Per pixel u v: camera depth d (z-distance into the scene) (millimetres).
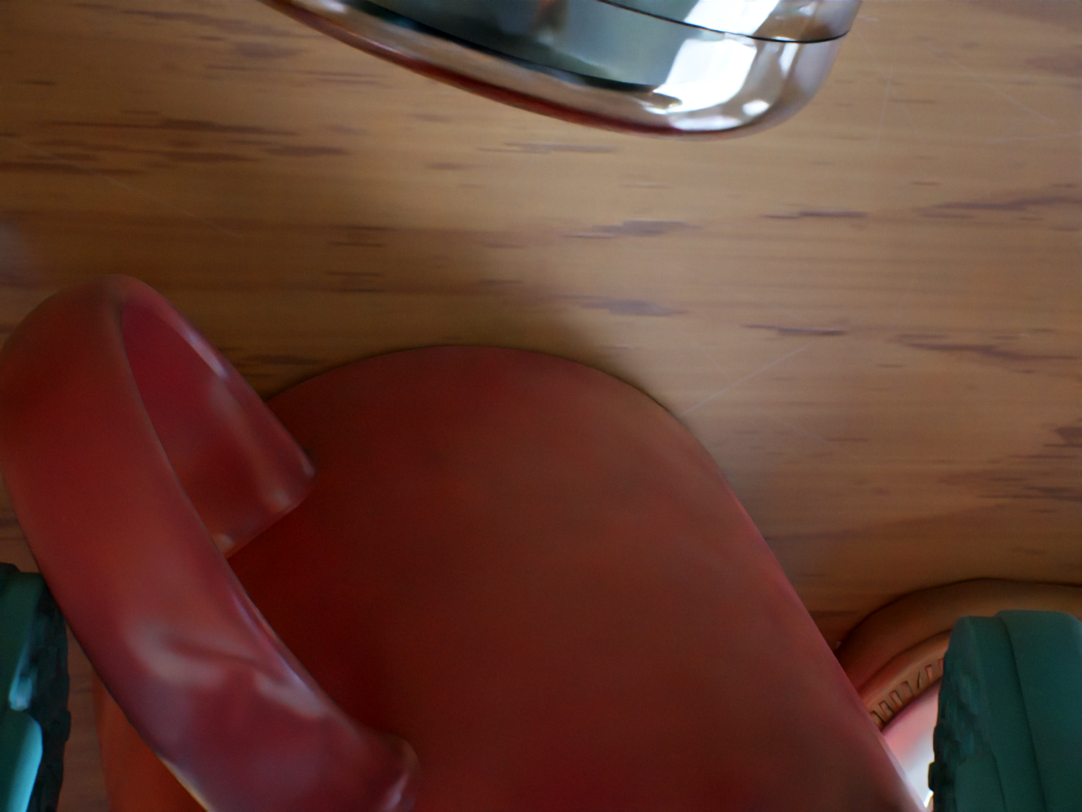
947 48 328
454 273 324
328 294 321
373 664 272
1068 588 361
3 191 306
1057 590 360
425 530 289
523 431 308
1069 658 245
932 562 357
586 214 325
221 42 305
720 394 339
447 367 321
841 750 267
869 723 285
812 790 254
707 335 336
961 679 247
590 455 306
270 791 245
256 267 317
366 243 319
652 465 311
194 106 308
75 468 249
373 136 314
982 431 351
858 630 357
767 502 348
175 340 299
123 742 305
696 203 328
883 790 265
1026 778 231
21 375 263
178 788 282
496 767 252
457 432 306
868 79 327
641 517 296
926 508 354
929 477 352
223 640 242
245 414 304
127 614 242
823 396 343
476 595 277
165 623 242
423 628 274
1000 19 328
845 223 334
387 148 315
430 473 299
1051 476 356
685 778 249
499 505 292
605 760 251
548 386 320
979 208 338
